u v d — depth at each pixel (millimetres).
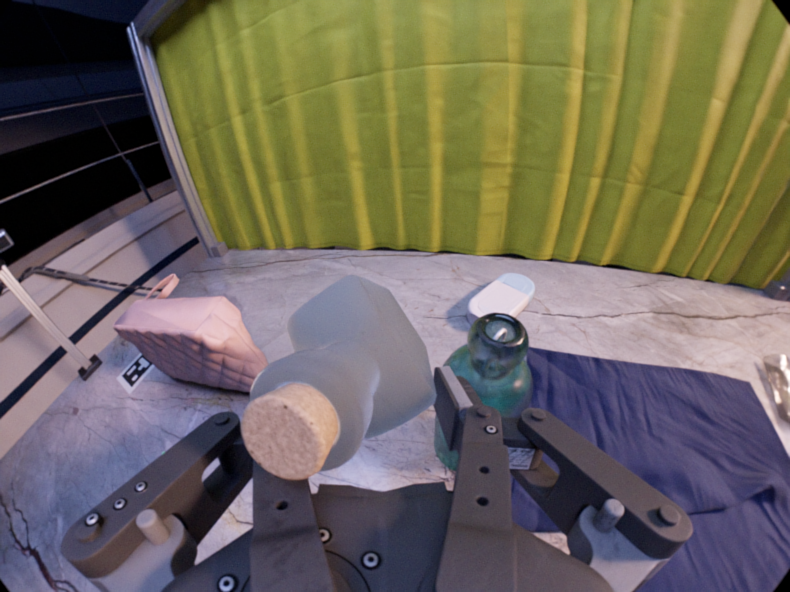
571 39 214
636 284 364
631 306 324
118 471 185
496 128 343
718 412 154
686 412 172
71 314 582
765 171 174
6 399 323
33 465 156
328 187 507
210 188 581
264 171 507
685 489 114
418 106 355
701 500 100
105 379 312
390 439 235
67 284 554
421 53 294
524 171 383
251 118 430
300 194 525
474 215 448
